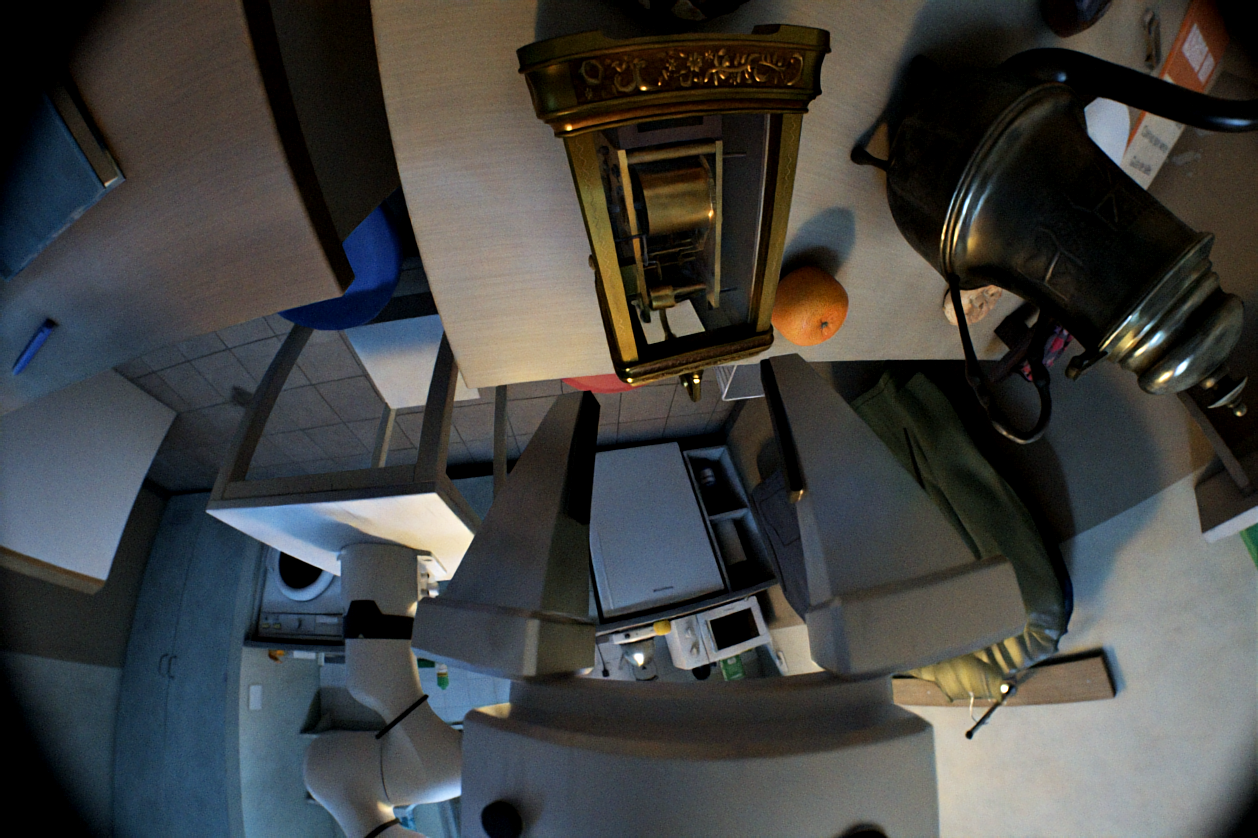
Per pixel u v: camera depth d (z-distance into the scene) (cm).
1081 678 28.5
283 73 6.2
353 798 18.6
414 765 25.6
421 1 6.1
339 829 67.7
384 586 38.0
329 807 16.8
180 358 55.9
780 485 124.8
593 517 151.8
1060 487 40.4
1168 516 20.3
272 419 94.5
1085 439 35.5
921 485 61.3
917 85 12.0
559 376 27.4
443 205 14.1
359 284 38.1
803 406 6.2
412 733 28.4
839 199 19.0
